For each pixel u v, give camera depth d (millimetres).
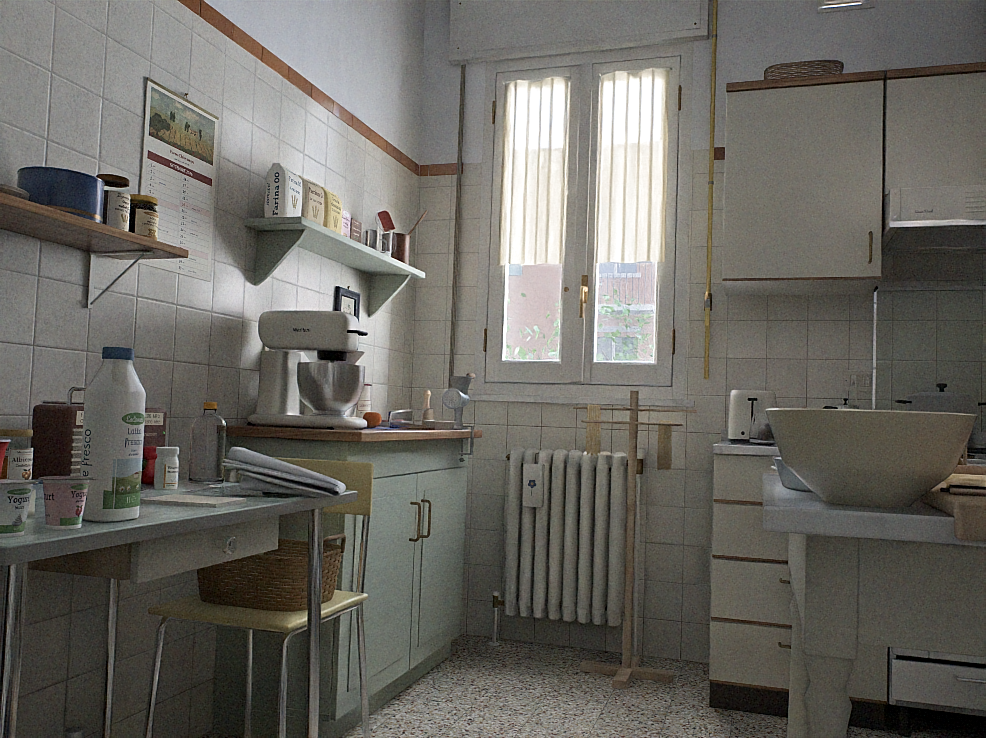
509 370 3598
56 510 1129
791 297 3273
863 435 977
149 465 1778
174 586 2254
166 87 2186
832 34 3285
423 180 3772
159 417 1943
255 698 2375
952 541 925
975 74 2820
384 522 2562
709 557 3307
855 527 955
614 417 3452
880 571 990
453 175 3730
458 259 3699
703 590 3306
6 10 1723
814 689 1018
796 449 1045
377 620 2528
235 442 2444
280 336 2499
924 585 975
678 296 3403
